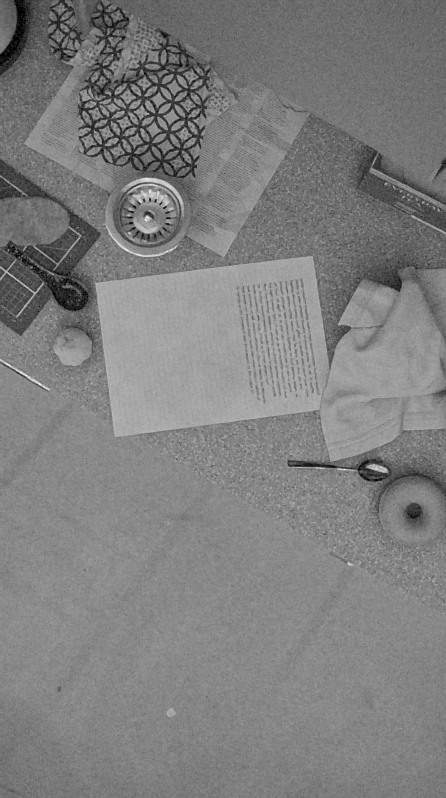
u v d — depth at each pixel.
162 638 2.240
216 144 1.399
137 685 2.229
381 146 0.816
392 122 0.761
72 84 1.399
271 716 2.235
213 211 1.392
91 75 1.368
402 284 1.326
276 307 1.385
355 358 1.320
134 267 1.383
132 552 2.252
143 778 2.213
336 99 0.778
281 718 2.235
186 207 1.326
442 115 0.704
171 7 0.777
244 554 2.261
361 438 1.372
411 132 0.759
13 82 1.397
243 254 1.390
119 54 1.371
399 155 0.813
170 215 1.355
